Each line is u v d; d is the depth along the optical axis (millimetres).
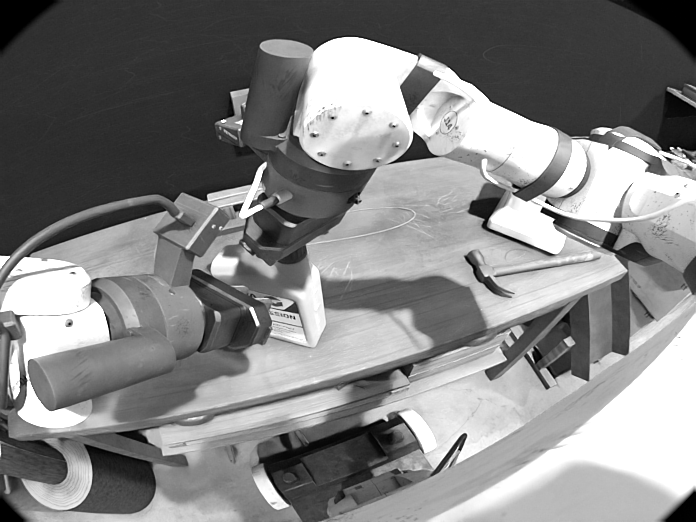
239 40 596
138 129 686
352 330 644
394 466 1039
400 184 932
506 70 834
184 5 481
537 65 834
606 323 1255
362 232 809
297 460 1034
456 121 252
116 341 194
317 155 221
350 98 181
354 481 1006
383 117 191
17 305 146
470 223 830
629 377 67
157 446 1018
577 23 704
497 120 239
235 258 474
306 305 499
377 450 1062
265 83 208
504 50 771
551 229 716
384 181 940
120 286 230
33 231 765
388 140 209
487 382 1403
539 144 255
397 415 1206
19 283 147
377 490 545
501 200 818
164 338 223
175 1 465
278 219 331
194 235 252
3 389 132
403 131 201
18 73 430
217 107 718
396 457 1049
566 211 306
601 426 52
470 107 236
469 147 249
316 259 757
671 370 56
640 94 1019
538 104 972
